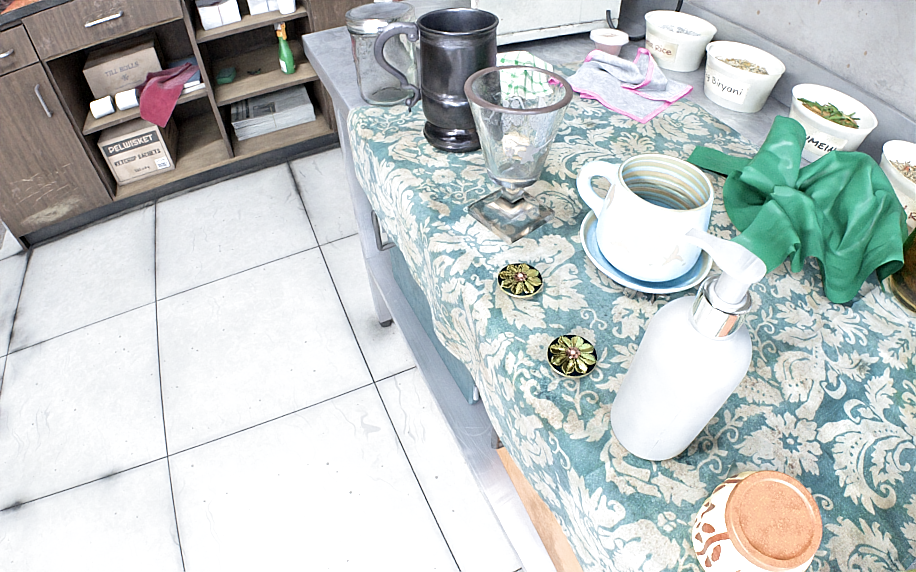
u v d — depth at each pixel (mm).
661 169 418
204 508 1087
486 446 900
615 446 323
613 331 392
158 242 1766
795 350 369
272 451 1199
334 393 1319
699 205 405
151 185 1871
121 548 1001
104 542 1007
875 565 246
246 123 2167
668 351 247
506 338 389
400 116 636
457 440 911
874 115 541
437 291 482
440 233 473
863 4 507
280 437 1227
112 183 1832
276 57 2081
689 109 645
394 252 1076
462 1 851
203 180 2010
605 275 433
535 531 786
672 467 310
